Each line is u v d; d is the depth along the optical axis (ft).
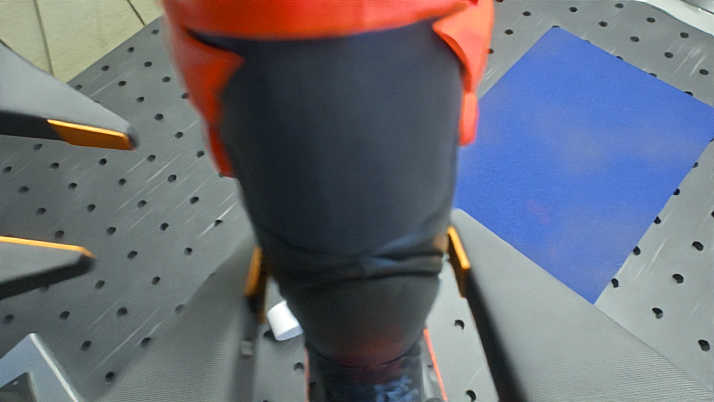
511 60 1.981
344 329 0.284
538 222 1.615
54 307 1.618
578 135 1.768
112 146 0.430
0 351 1.559
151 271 1.653
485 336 0.271
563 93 1.867
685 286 1.482
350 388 0.434
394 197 0.199
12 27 2.398
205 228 1.717
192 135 1.926
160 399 0.234
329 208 0.196
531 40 2.025
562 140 1.764
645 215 1.596
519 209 1.644
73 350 1.541
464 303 1.513
